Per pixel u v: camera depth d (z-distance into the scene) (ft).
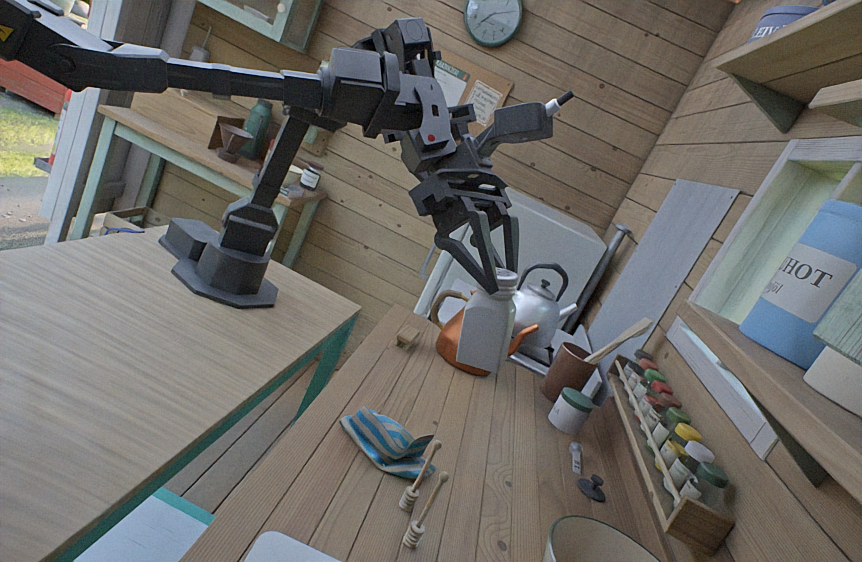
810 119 3.969
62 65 1.500
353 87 1.768
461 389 4.030
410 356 4.159
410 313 4.979
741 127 5.140
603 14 7.924
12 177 11.021
